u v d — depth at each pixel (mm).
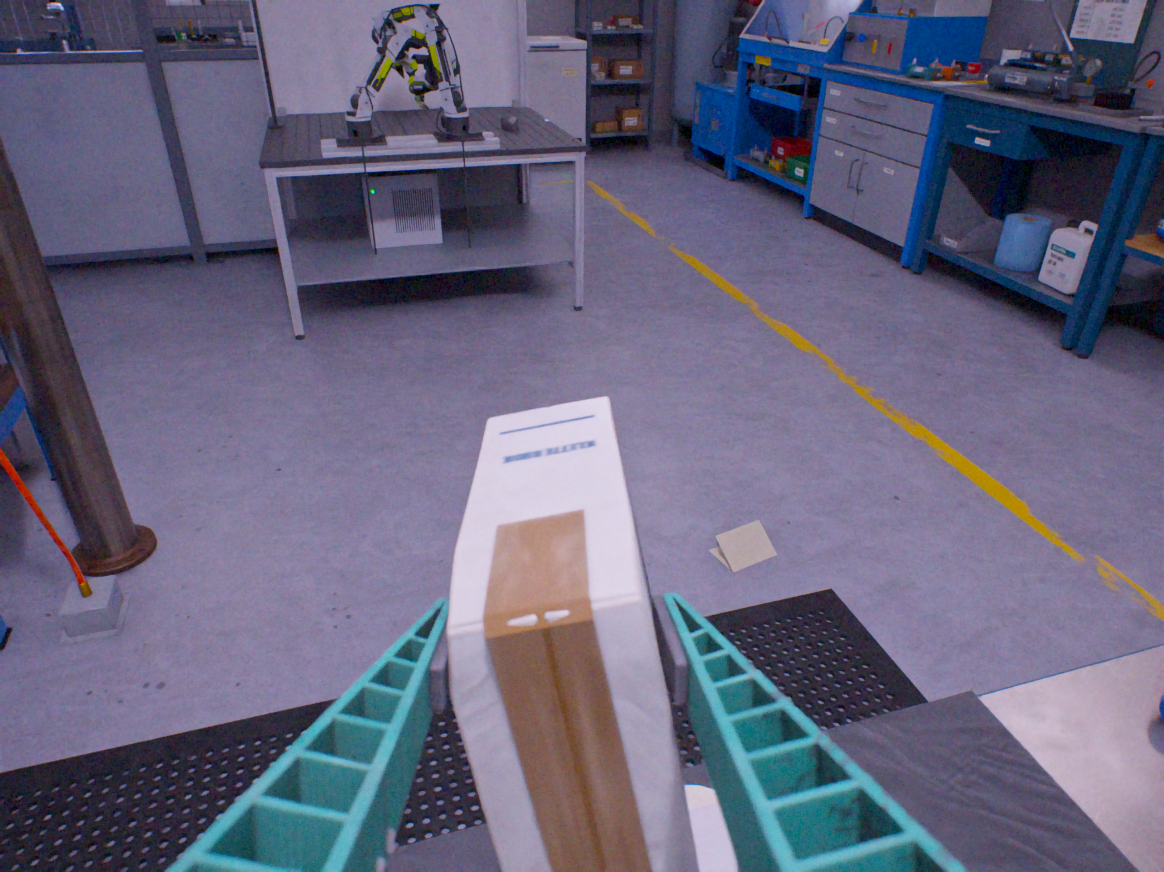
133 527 2117
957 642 1874
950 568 2104
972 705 577
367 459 2543
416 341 3337
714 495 2385
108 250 4009
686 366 3149
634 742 131
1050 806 508
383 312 3610
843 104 4458
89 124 3730
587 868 139
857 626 1912
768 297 3809
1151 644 1873
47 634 1874
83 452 1927
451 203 4400
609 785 133
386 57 3050
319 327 3456
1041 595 2016
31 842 1423
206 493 2374
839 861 74
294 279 3241
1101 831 494
